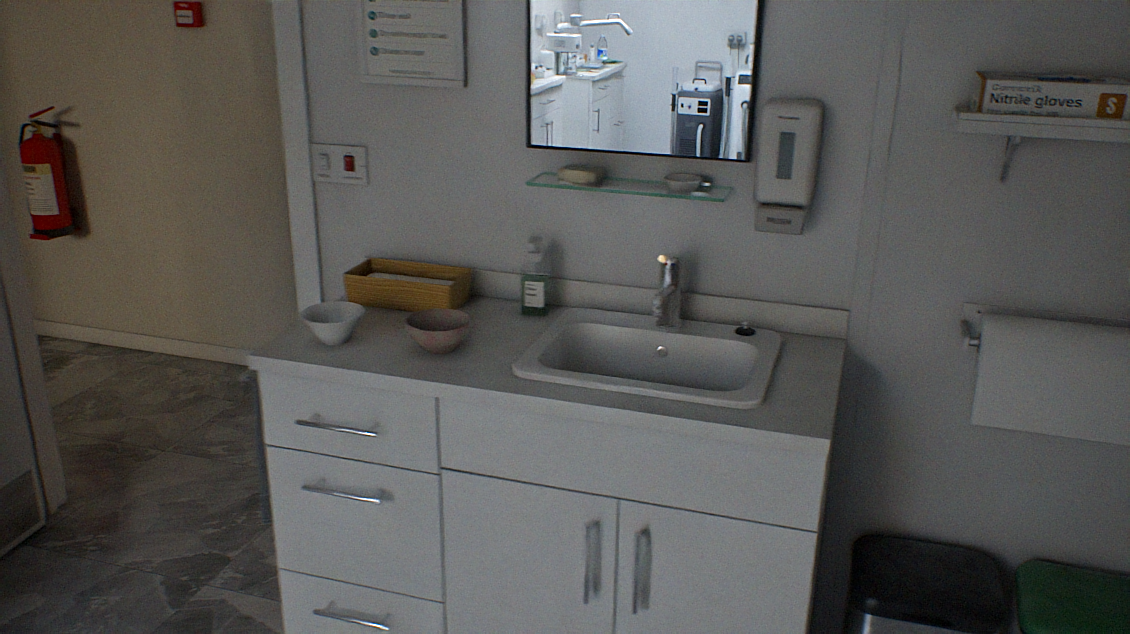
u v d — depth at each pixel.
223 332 4.062
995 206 1.867
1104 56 1.731
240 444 3.436
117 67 3.787
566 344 2.030
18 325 2.800
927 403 2.032
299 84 2.200
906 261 1.949
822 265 2.002
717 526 1.747
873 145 1.893
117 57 3.772
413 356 1.909
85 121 3.915
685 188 1.938
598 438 1.759
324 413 1.922
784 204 1.895
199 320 4.078
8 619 2.540
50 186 3.900
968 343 1.873
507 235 2.187
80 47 3.806
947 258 1.924
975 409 1.868
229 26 3.586
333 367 1.855
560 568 1.878
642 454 1.743
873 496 2.136
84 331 4.270
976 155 1.847
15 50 3.901
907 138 1.873
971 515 2.085
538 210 2.146
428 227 2.239
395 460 1.909
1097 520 2.008
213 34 3.617
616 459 1.762
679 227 2.064
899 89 1.848
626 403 1.726
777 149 1.858
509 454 1.826
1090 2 1.710
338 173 2.253
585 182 1.995
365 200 2.264
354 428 1.864
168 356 4.151
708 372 2.000
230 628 2.518
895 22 1.810
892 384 2.041
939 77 1.821
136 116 3.836
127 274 4.110
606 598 1.870
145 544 2.862
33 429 2.897
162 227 3.976
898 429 2.069
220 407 3.705
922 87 1.835
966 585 1.920
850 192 1.937
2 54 3.926
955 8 1.775
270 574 2.735
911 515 2.125
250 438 3.479
